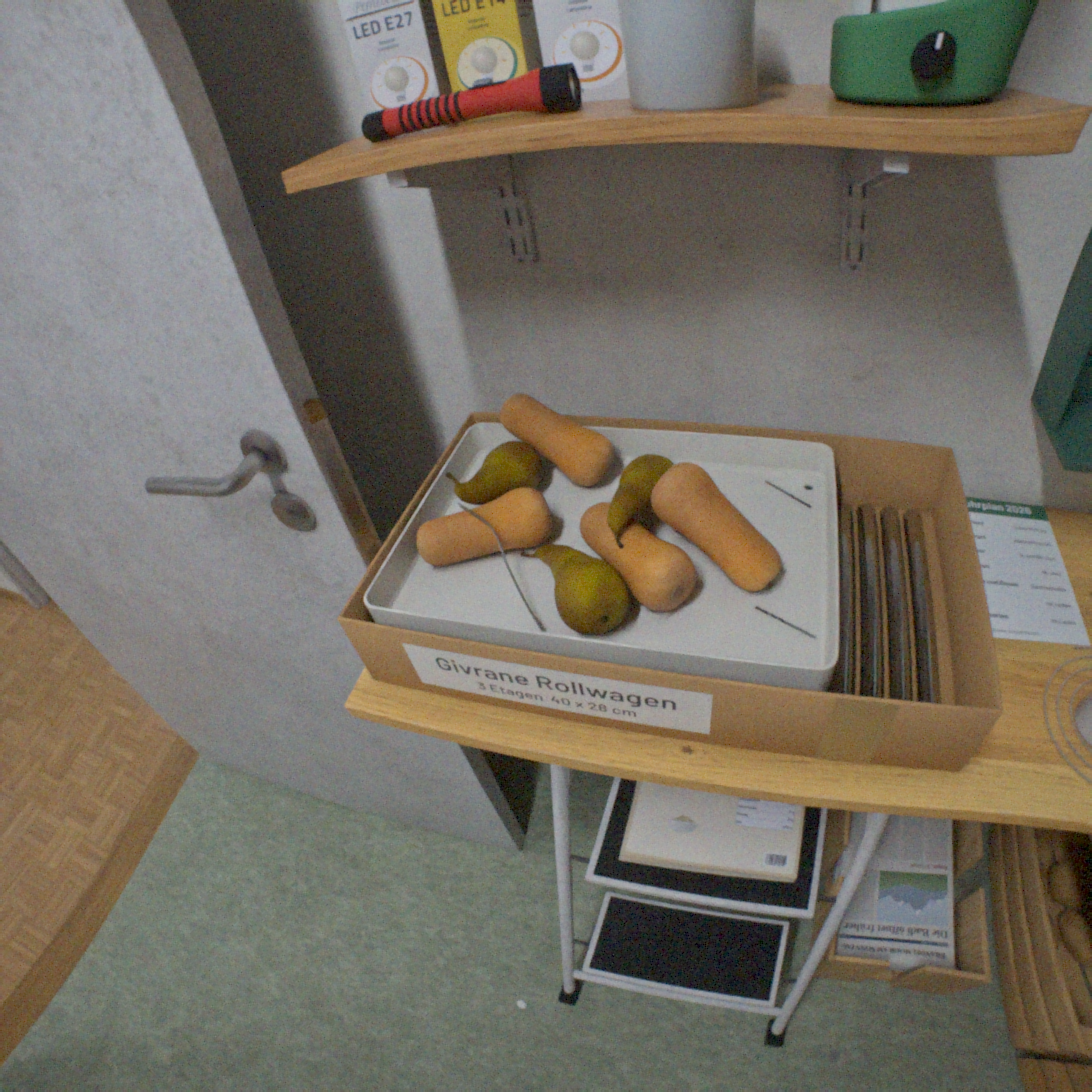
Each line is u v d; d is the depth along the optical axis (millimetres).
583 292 656
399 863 1324
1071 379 461
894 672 505
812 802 474
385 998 1101
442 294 705
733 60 302
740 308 613
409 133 410
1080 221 429
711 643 528
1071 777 417
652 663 496
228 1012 1090
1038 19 362
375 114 400
